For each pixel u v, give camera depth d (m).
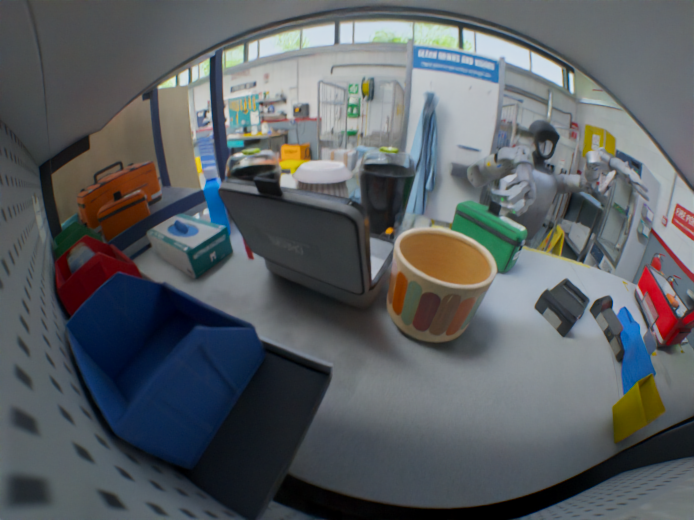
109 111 0.187
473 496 0.128
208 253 0.463
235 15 0.087
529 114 2.563
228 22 0.096
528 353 0.295
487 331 0.346
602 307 0.301
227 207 0.331
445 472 0.169
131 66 0.090
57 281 0.097
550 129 0.502
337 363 0.307
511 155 0.472
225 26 0.101
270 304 0.399
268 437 0.111
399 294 0.320
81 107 0.084
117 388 0.102
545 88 2.135
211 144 4.523
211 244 0.466
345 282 0.324
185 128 1.111
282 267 0.430
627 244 0.936
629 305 0.309
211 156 4.707
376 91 3.356
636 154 0.670
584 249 1.746
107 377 0.098
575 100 1.858
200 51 0.139
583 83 1.399
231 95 3.925
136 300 0.142
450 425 0.221
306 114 3.869
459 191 1.678
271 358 0.163
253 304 0.397
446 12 0.082
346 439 0.216
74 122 0.103
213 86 0.626
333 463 0.190
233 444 0.103
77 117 0.099
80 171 0.521
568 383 0.221
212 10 0.068
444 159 1.595
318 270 0.333
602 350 0.241
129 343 0.133
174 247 0.423
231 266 0.489
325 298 0.418
